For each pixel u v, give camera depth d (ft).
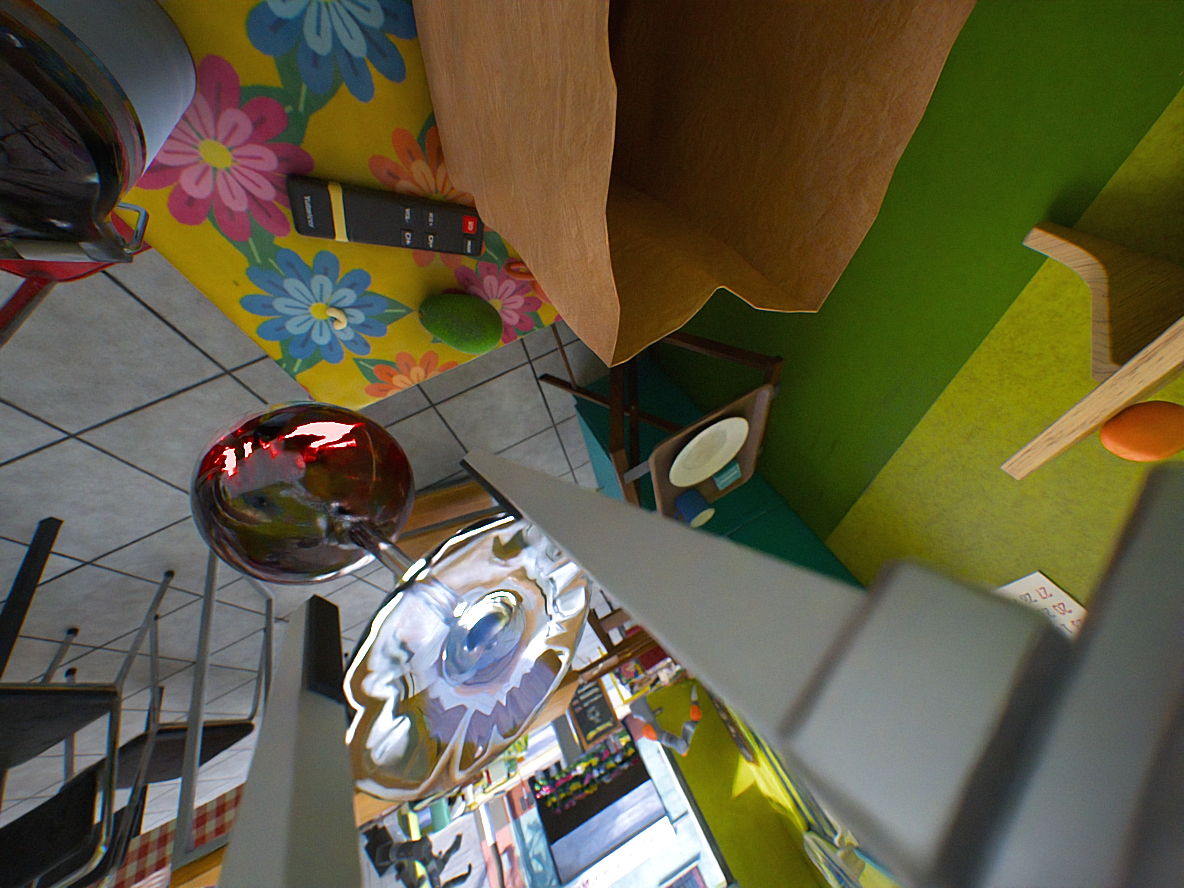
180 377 3.532
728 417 3.097
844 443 3.208
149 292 3.057
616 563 0.188
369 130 1.196
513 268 1.683
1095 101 1.376
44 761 6.258
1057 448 1.311
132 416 3.572
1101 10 1.286
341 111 1.143
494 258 1.619
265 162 1.145
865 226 0.725
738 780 16.525
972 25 1.553
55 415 3.319
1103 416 1.174
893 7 0.590
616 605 14.447
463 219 1.405
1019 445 2.076
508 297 1.763
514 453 6.232
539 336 4.937
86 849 4.073
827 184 0.754
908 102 0.624
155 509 4.258
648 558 0.180
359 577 6.627
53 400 3.245
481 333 1.577
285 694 0.250
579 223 0.573
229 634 6.155
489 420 5.523
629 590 0.173
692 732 15.325
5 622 3.225
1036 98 1.492
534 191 0.702
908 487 2.839
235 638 6.283
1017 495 2.198
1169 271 1.367
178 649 5.879
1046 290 1.711
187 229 1.168
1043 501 2.094
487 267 1.632
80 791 3.452
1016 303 1.822
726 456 3.447
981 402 2.148
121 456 3.756
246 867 0.173
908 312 2.277
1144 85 1.278
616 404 3.169
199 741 3.605
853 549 3.734
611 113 0.427
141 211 0.669
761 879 14.864
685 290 0.738
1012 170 1.636
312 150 1.171
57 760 6.382
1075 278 1.616
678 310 0.726
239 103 1.050
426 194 1.369
